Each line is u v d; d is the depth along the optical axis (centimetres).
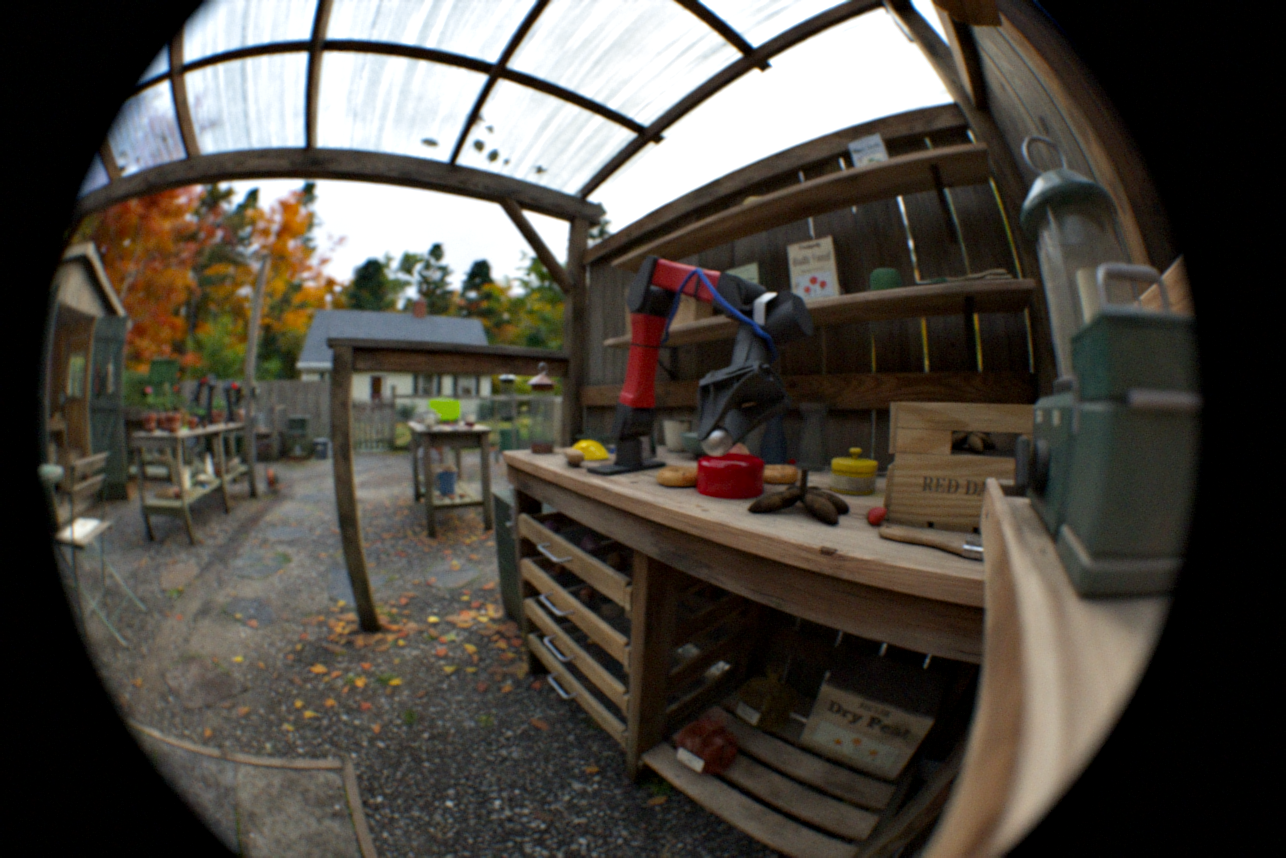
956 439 47.0
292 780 27.9
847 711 50.5
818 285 74.0
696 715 76.8
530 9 62.7
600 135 140.6
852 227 75.8
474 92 101.1
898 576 25.4
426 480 238.8
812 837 27.5
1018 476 9.7
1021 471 9.6
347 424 114.6
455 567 194.8
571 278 176.7
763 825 34.9
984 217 45.2
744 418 49.5
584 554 77.0
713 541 45.6
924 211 58.3
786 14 62.3
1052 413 8.0
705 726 62.3
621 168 166.5
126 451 131.7
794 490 44.4
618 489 61.9
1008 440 43.0
